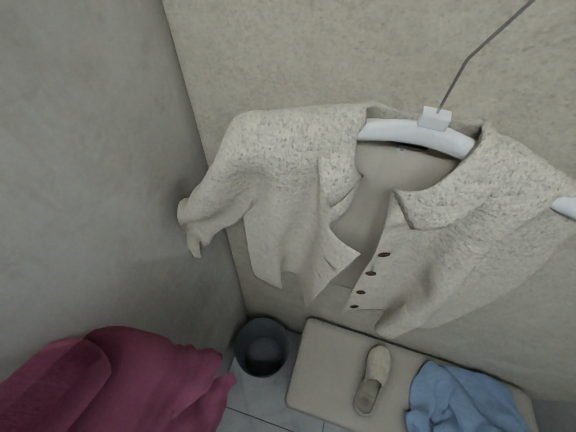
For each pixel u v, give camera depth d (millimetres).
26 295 394
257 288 1423
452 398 1284
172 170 623
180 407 606
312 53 473
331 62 475
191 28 499
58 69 356
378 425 1267
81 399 285
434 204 387
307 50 472
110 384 347
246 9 451
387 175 497
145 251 609
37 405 258
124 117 462
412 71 452
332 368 1362
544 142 485
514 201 378
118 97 442
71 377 273
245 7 450
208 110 627
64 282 440
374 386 1318
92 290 497
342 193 425
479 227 419
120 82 439
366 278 650
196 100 615
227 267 1170
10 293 376
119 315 586
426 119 350
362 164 493
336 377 1345
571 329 895
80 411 295
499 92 444
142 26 453
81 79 382
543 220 422
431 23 401
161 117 546
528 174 362
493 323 1006
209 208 587
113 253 520
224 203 583
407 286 658
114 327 338
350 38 441
